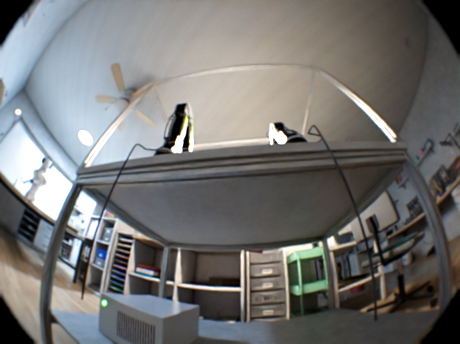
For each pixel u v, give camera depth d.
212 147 2.499
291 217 0.678
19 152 0.879
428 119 0.970
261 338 0.429
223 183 0.468
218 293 1.349
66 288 0.676
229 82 1.672
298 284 1.240
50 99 1.395
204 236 0.931
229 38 1.256
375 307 0.084
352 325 0.288
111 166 0.433
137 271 1.239
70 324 0.139
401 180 1.849
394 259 0.496
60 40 0.725
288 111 1.937
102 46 1.093
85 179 0.435
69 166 2.615
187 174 0.373
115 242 1.503
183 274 1.259
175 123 0.687
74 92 1.475
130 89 1.598
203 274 1.509
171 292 1.384
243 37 1.241
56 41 0.695
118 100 1.462
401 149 0.310
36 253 0.917
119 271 1.414
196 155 0.396
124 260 1.566
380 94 1.428
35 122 1.468
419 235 0.407
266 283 1.084
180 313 0.384
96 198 0.536
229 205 0.579
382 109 1.607
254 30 1.170
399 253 0.446
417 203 1.325
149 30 1.099
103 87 1.550
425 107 0.971
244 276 1.198
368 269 2.367
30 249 0.836
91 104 1.718
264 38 1.232
